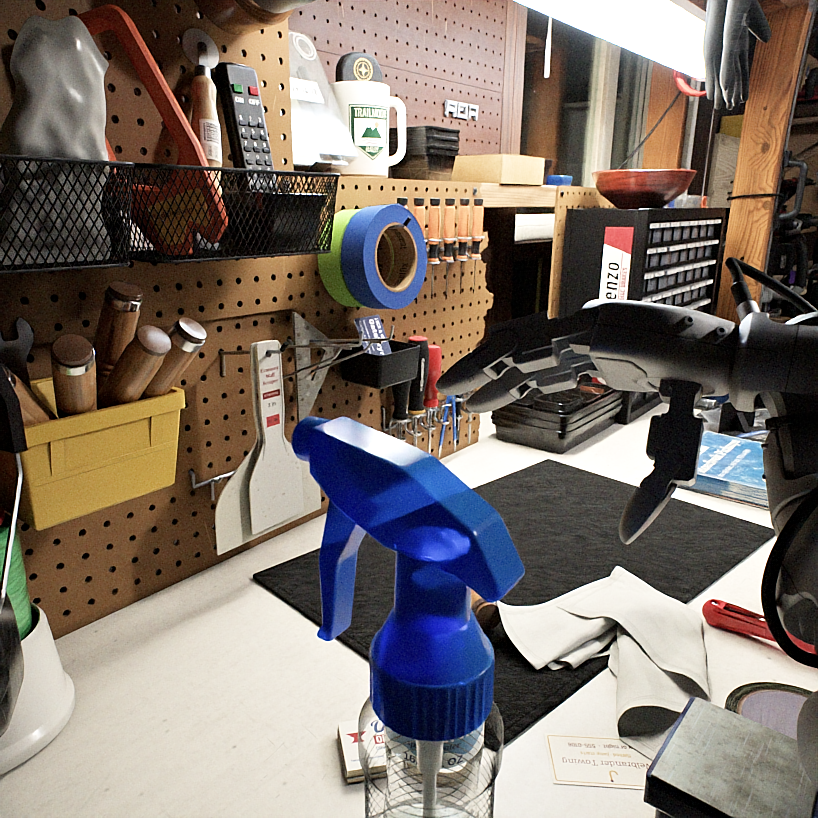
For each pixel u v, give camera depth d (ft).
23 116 1.555
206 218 2.018
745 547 2.877
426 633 0.765
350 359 3.014
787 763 1.241
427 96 3.831
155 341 1.792
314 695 2.017
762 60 5.424
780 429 1.197
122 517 2.376
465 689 0.761
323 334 2.856
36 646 1.817
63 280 2.060
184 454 2.526
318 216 2.357
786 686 1.815
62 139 1.614
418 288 2.944
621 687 1.996
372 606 2.433
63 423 1.736
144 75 1.893
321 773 1.744
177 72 2.225
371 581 2.592
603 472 3.701
